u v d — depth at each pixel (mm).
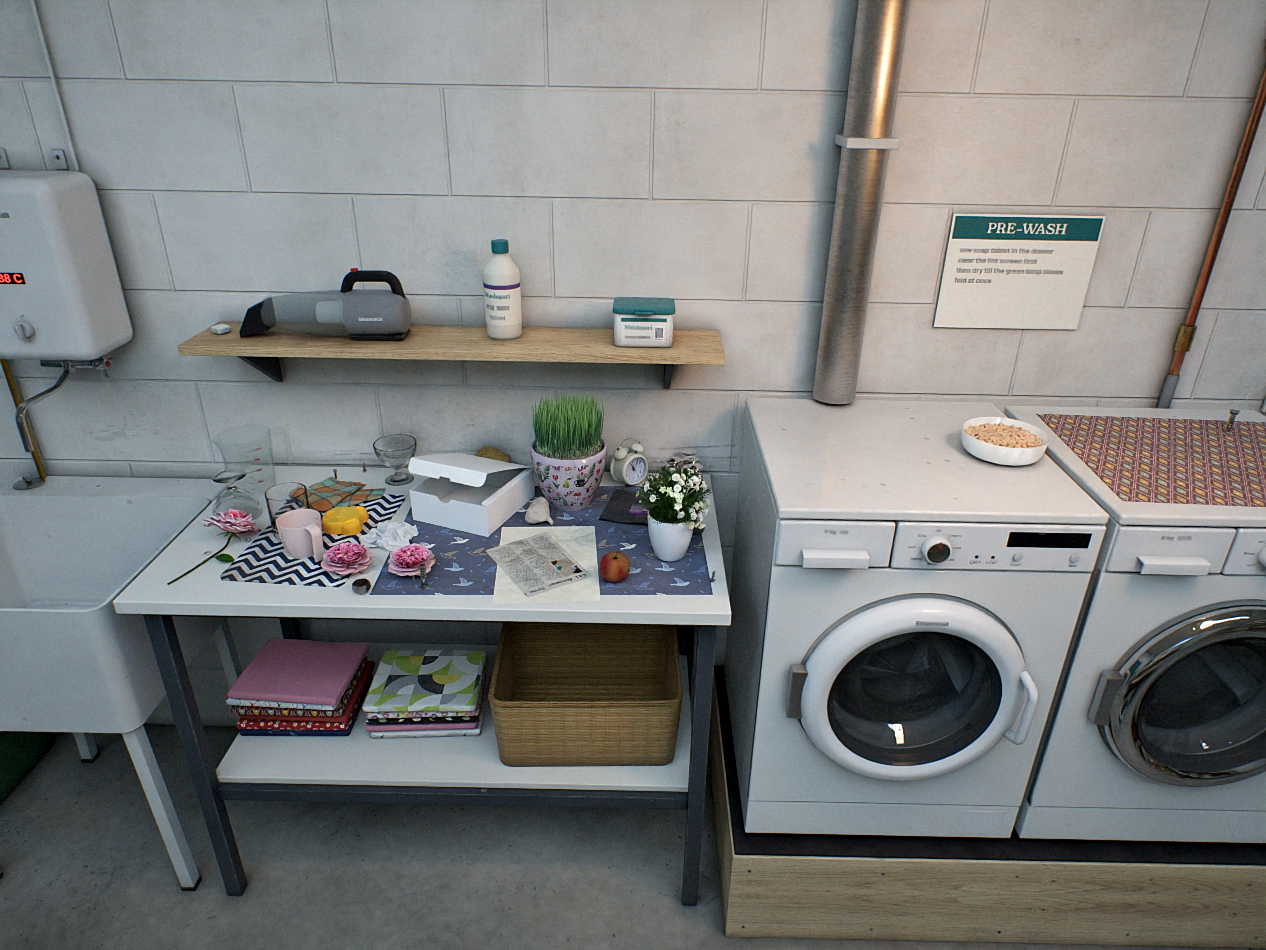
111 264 1897
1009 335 1988
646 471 2076
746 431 1978
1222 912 1904
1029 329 1981
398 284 1835
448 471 1822
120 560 2145
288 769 1941
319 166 1838
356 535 1839
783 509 1503
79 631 1667
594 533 1866
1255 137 1788
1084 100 1760
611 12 1699
